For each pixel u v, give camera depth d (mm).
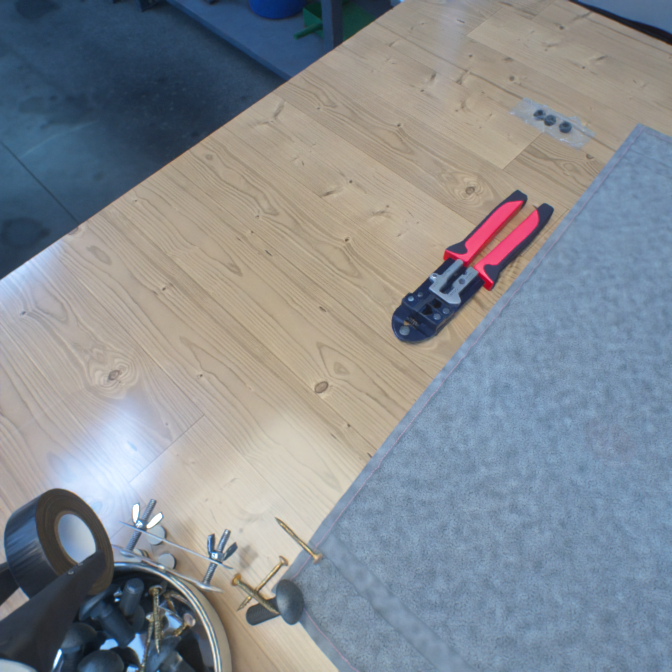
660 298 502
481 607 388
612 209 556
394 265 541
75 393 490
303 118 651
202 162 624
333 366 490
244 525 427
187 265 554
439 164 604
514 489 426
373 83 676
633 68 665
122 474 452
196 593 380
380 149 620
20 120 1888
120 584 406
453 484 430
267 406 475
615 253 529
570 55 683
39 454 464
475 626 382
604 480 426
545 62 679
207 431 466
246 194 597
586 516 414
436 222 564
